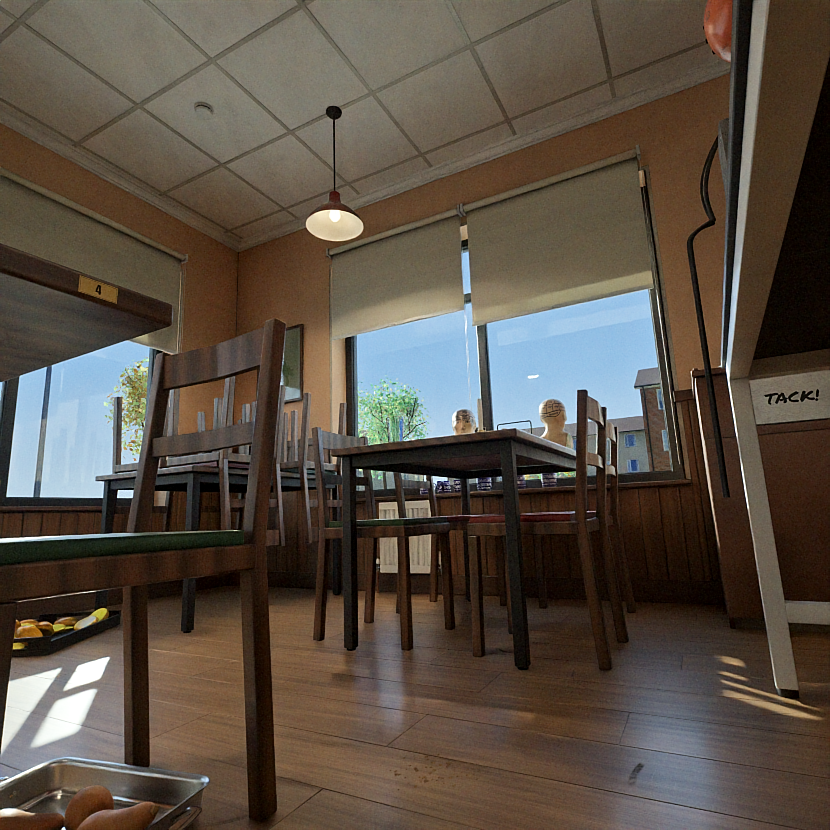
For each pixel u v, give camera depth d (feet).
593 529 6.049
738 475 6.731
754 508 4.489
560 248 10.152
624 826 2.593
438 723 3.955
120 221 11.694
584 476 5.452
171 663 5.946
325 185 12.328
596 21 8.426
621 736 3.615
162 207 12.654
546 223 10.377
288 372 13.137
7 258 1.593
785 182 1.826
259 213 13.352
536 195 10.580
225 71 9.097
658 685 4.606
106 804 2.677
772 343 4.199
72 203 10.532
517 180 10.951
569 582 9.213
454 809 2.799
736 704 4.105
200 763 3.446
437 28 8.449
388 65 9.108
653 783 2.984
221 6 7.954
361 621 7.919
